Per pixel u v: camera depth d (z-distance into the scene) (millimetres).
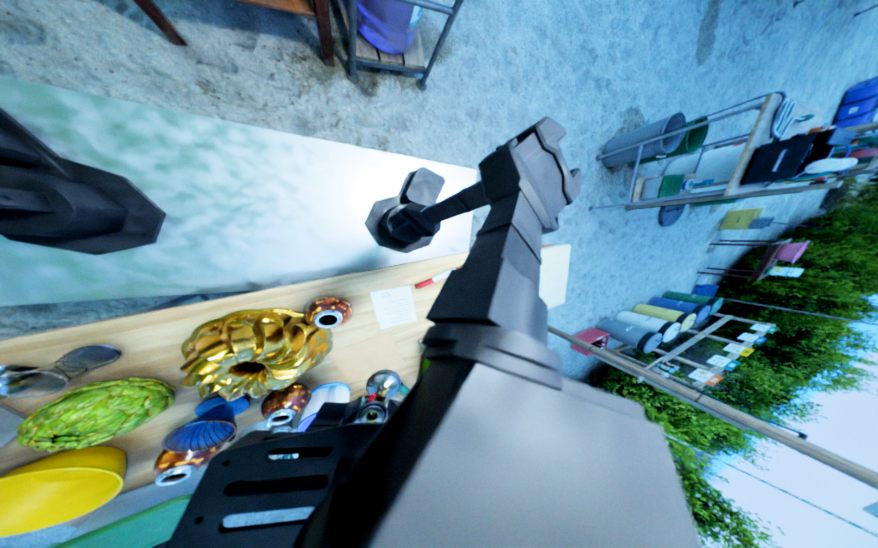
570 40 1187
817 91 2812
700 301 2892
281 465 98
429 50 942
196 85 716
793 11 1939
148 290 403
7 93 277
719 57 1756
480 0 950
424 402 54
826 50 2485
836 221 4503
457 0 624
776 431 509
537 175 161
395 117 983
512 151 129
